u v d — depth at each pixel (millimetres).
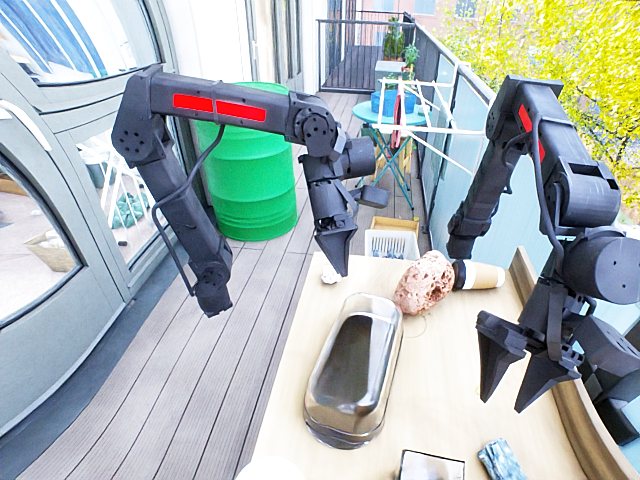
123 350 1596
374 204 566
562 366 376
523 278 731
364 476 458
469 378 585
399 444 495
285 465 292
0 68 1203
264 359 1597
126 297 1820
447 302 727
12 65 1225
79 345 1500
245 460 1240
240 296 1915
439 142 1412
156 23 1814
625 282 290
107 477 1176
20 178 1252
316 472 461
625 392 486
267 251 2244
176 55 2019
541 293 370
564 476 458
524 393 400
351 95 5548
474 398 555
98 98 1469
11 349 1255
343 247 528
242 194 2108
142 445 1253
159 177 496
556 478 456
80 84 1429
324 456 479
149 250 2017
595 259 293
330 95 5512
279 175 2149
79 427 1304
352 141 539
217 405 1410
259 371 1547
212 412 1384
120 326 1711
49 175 1297
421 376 586
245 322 1769
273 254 2221
